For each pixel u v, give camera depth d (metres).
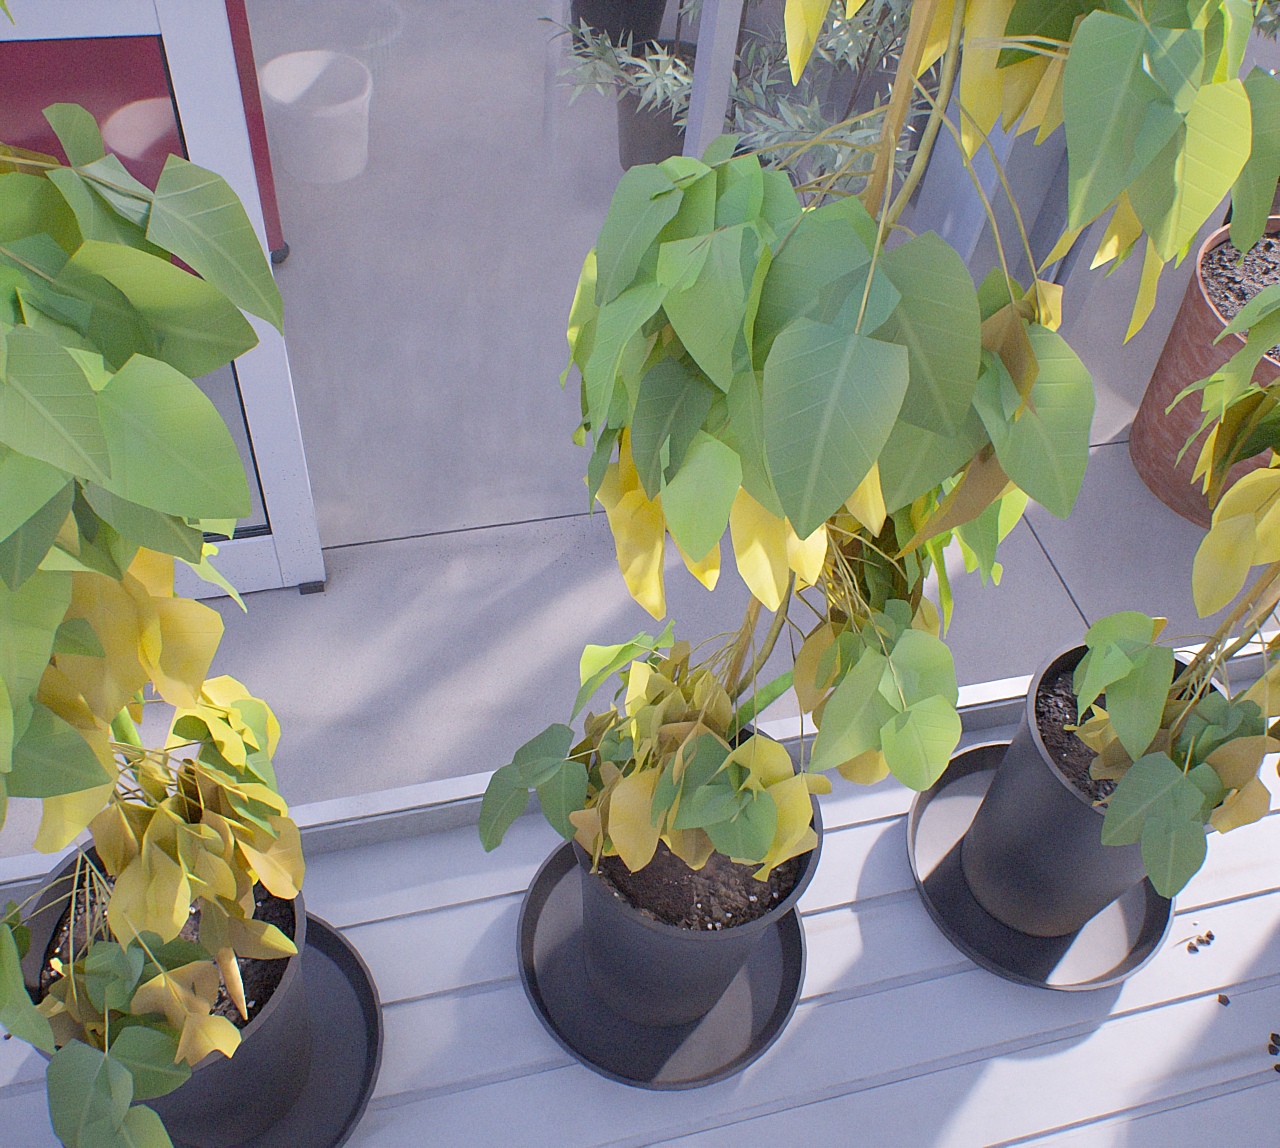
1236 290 2.166
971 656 2.104
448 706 1.948
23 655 0.353
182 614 0.422
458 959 0.937
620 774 0.651
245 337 0.377
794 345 0.344
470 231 2.710
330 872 0.971
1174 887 0.727
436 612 2.060
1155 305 2.769
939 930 0.987
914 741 0.531
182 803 0.558
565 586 2.119
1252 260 2.228
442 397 2.379
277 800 0.590
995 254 2.021
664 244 0.368
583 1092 0.885
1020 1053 0.931
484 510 2.209
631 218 0.375
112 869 0.554
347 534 2.146
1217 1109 0.918
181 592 1.993
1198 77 0.312
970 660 2.099
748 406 0.367
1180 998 0.971
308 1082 0.868
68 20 1.258
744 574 0.462
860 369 0.339
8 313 0.314
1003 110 0.422
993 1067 0.922
